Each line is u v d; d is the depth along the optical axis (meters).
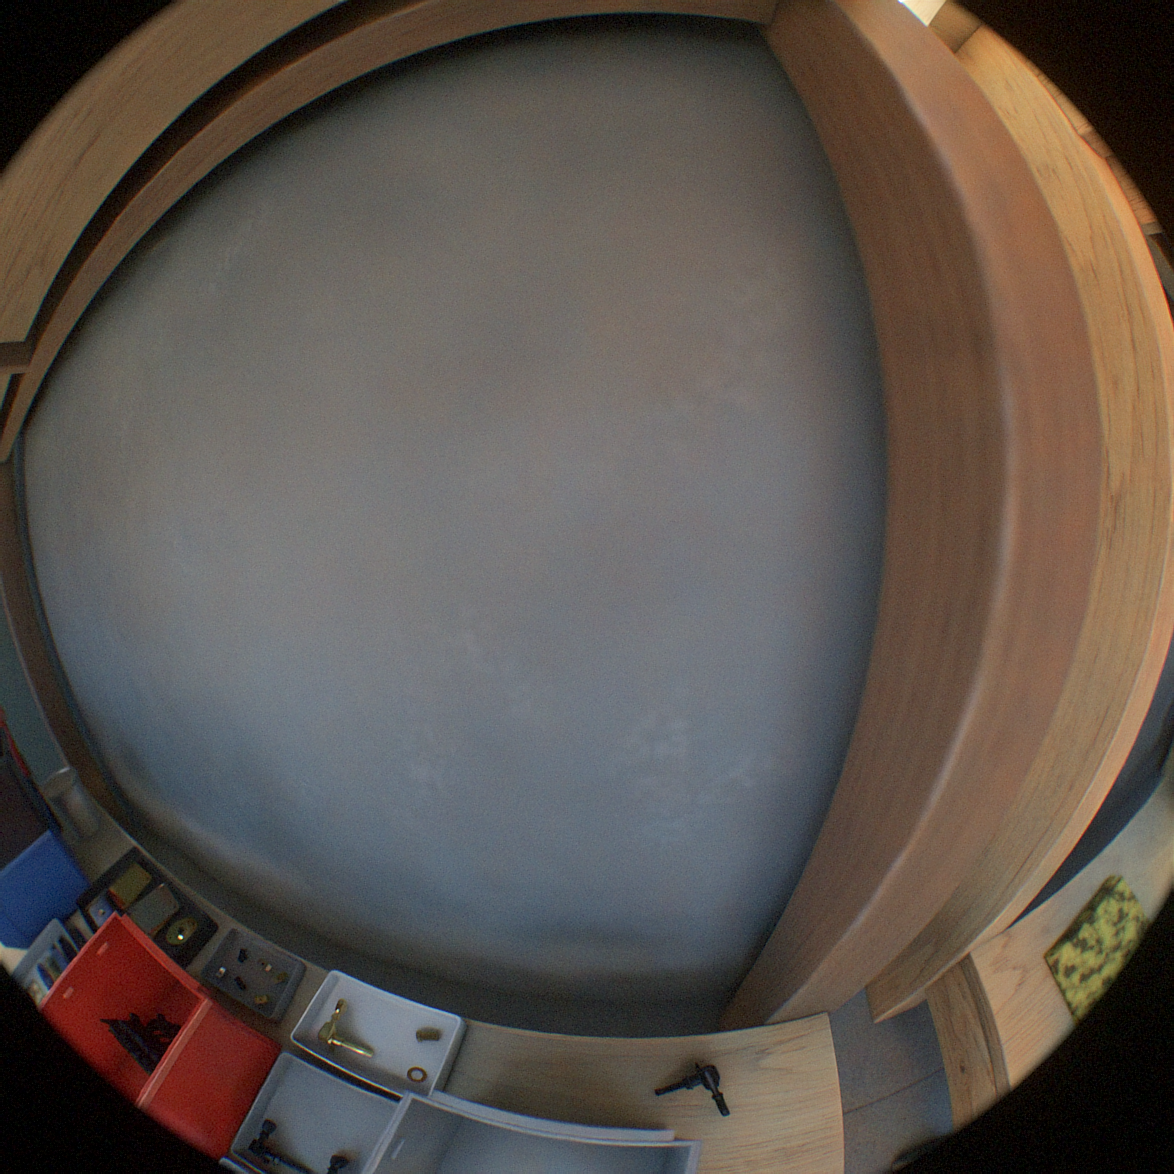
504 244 0.132
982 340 0.054
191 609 0.207
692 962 0.235
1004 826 0.131
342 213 0.132
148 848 0.378
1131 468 0.057
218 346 0.158
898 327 0.087
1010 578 0.061
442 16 0.053
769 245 0.117
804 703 0.163
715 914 0.211
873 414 0.128
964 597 0.077
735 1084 0.098
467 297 0.139
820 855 0.147
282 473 0.170
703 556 0.153
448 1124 0.072
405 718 0.195
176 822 0.340
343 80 0.076
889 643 0.116
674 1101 0.096
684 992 0.258
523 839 0.207
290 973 0.175
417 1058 0.129
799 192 0.106
